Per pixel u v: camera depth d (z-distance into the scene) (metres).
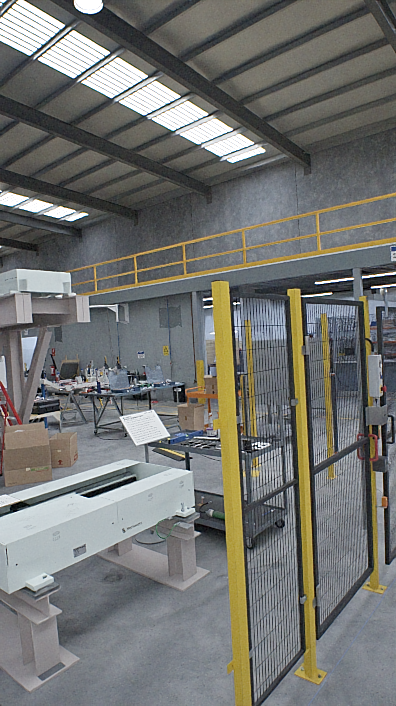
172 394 13.722
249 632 1.858
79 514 2.695
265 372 6.051
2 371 10.670
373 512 3.002
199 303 12.546
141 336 14.427
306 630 2.264
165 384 9.500
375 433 2.975
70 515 2.685
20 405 7.283
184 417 7.691
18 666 2.445
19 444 5.939
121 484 3.705
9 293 5.343
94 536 2.749
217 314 1.750
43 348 6.618
